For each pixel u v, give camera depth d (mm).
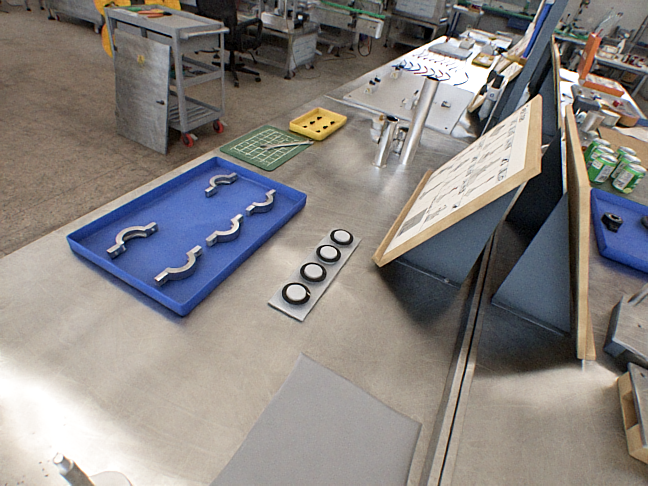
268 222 775
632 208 1106
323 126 1188
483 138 887
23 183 2061
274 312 601
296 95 3872
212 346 536
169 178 848
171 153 2565
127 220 710
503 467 467
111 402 453
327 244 746
